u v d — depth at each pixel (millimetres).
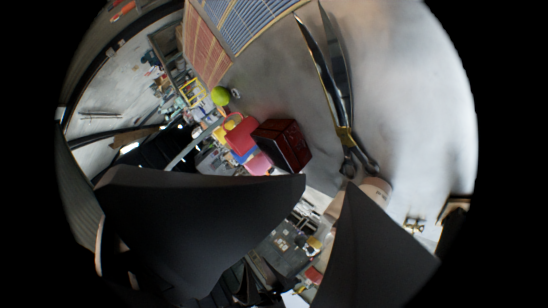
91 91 502
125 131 2850
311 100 176
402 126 86
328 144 212
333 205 229
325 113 172
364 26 57
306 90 169
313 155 274
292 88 187
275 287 151
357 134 149
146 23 595
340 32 79
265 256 5109
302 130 244
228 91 376
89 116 703
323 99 158
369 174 163
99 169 2103
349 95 112
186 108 4631
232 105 437
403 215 132
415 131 73
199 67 405
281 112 255
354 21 60
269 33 134
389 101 87
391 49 53
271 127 263
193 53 349
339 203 222
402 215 135
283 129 229
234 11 127
